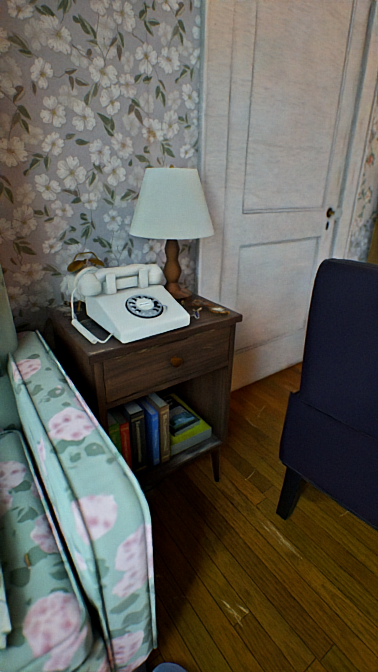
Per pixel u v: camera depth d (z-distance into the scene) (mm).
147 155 1026
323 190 1583
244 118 1182
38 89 810
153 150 1032
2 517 584
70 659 437
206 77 1018
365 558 944
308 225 1590
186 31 964
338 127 1481
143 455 962
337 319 743
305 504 1108
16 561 516
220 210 1235
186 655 740
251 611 822
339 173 1593
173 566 920
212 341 917
